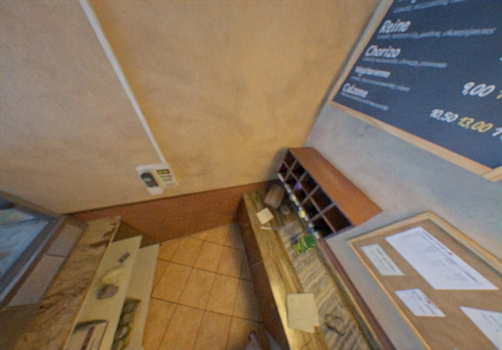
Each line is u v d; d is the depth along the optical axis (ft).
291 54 1.602
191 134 1.931
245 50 1.408
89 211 2.255
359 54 1.680
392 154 1.593
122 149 1.707
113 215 2.587
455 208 1.185
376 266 1.857
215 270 4.451
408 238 1.496
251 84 1.709
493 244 1.021
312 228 1.873
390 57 1.402
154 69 1.253
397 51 1.345
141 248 4.160
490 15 0.876
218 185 3.182
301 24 1.404
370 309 2.025
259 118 2.166
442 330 1.301
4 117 1.097
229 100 1.764
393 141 1.569
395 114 1.404
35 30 0.861
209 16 1.125
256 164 3.108
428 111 1.183
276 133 2.576
